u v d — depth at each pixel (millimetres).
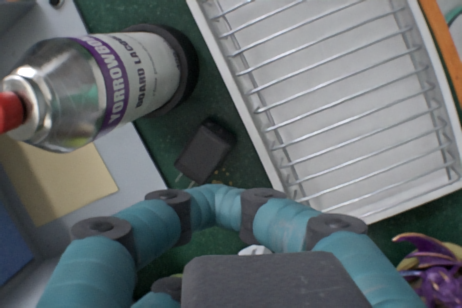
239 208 130
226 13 274
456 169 296
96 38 207
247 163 339
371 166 313
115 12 322
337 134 311
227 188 138
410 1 255
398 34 253
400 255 334
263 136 322
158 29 289
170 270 393
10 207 412
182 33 314
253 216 126
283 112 316
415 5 255
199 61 320
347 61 292
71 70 172
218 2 276
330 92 303
